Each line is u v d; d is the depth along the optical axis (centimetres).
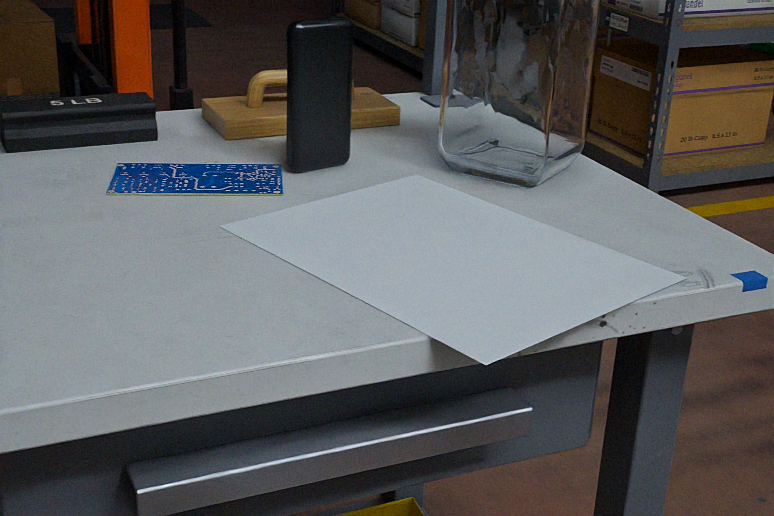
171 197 98.8
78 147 110.9
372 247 89.8
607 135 346.6
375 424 80.8
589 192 104.6
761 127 346.0
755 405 219.2
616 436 98.2
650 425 95.7
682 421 212.4
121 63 248.3
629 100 334.4
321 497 83.0
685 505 187.2
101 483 74.7
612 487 99.8
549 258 89.2
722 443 205.8
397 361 75.4
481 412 83.0
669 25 304.5
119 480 75.2
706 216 317.5
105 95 114.2
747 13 324.6
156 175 103.4
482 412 83.0
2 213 93.6
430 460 86.2
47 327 74.7
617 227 96.4
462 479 191.5
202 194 99.5
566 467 196.2
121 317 76.6
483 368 84.9
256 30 528.6
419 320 77.8
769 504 188.6
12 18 378.8
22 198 97.0
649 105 326.3
